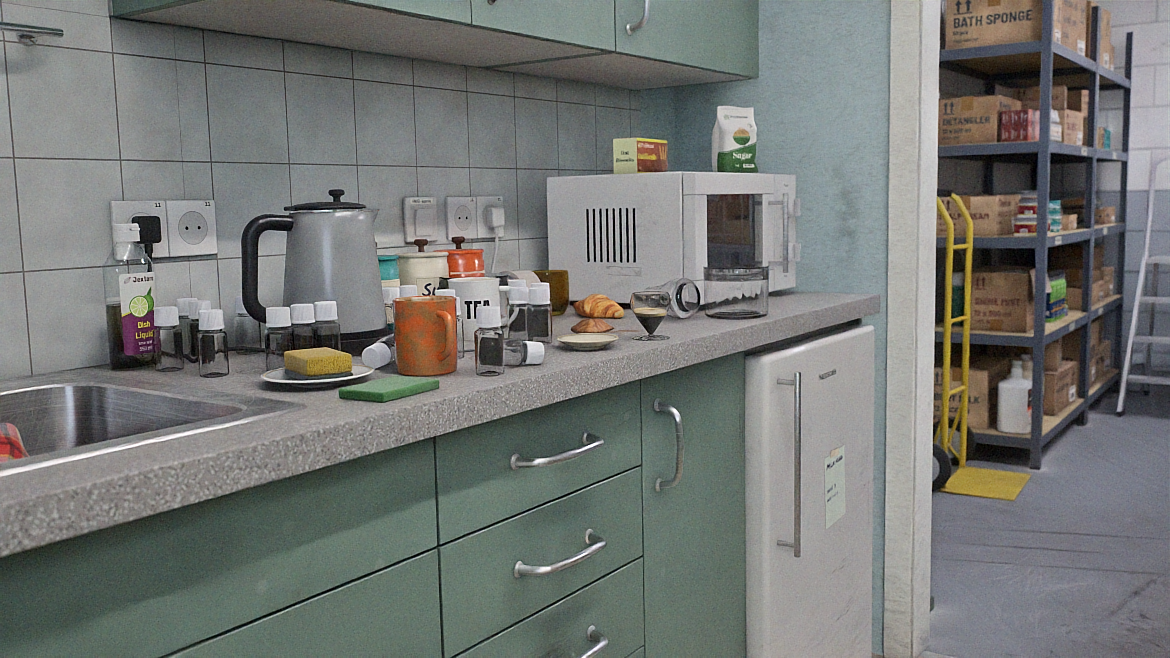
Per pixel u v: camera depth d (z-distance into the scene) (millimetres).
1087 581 3040
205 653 982
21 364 1397
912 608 2523
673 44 2097
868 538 2318
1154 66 5678
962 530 3527
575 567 1469
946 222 3880
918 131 2394
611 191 2089
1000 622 2763
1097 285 5438
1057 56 4525
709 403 1768
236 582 1006
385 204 1921
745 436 1892
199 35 1591
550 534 1417
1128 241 5840
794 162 2579
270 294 1721
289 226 1530
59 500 819
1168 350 5783
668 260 2030
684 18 2127
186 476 910
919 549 2532
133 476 869
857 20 2450
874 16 2426
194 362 1484
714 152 2330
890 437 2497
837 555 2171
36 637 850
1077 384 5148
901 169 2414
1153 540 3383
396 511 1177
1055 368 4727
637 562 1604
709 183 2021
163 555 941
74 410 1326
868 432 2285
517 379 1290
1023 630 2709
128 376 1383
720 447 1808
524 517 1368
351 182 1852
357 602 1135
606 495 1524
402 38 1723
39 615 851
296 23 1562
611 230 2099
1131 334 5279
